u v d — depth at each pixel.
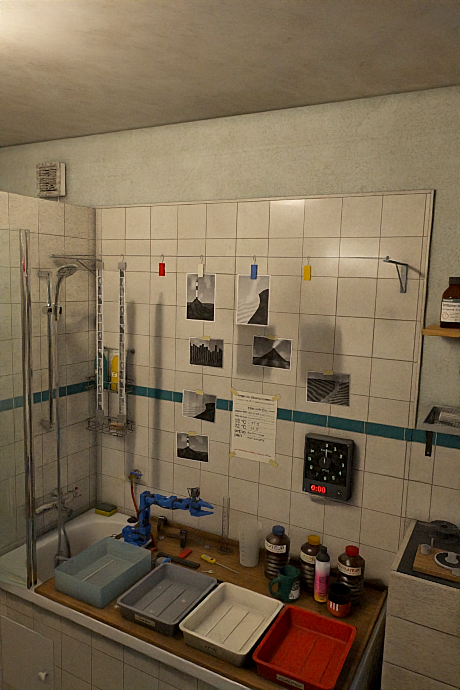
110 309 2.554
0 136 2.585
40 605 1.956
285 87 1.808
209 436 2.352
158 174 2.348
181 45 1.505
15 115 2.230
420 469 1.924
